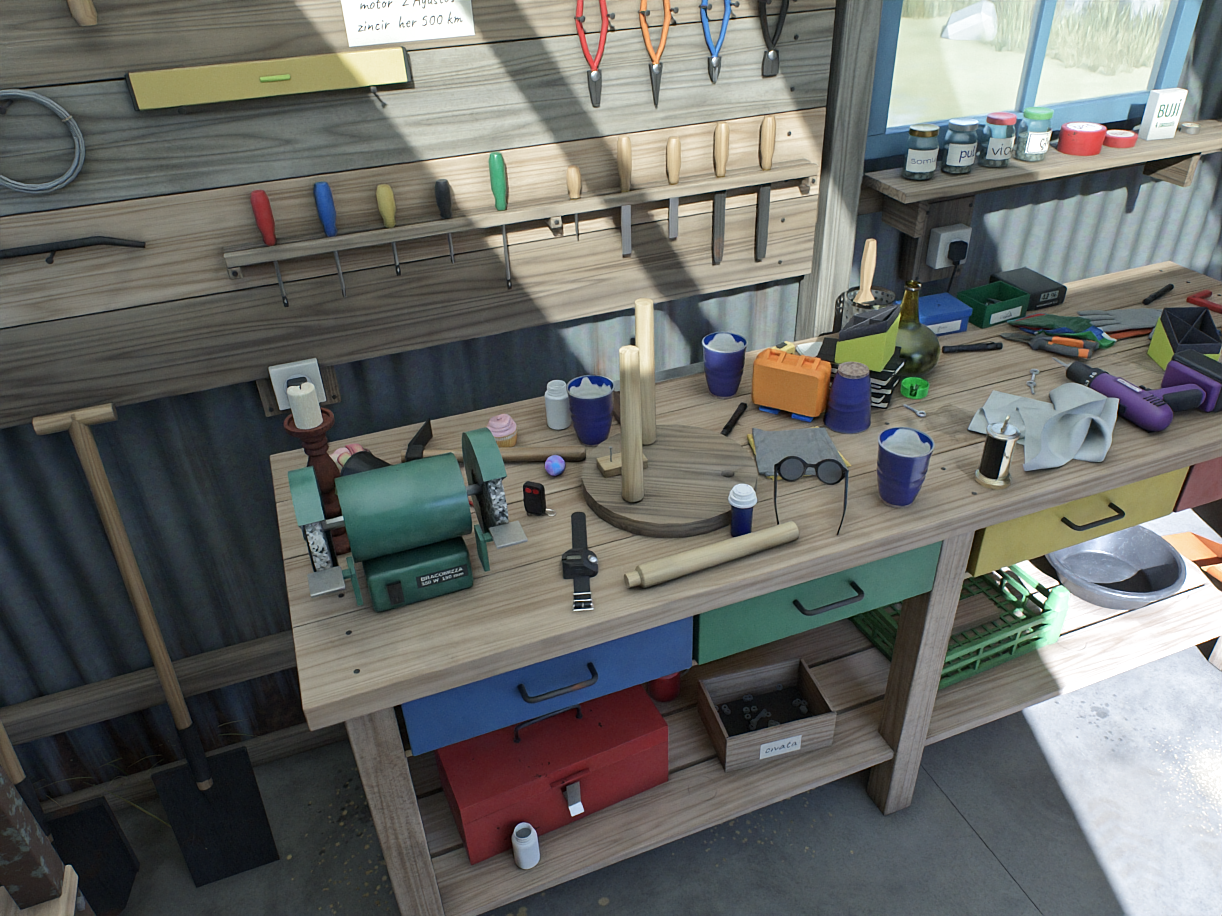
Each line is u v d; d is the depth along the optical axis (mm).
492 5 1470
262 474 1838
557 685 1399
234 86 1377
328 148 1490
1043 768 2108
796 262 1943
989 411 1708
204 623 1964
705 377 1893
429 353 1844
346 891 1912
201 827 1888
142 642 1947
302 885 1926
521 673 1357
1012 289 2088
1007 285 2098
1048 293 2088
